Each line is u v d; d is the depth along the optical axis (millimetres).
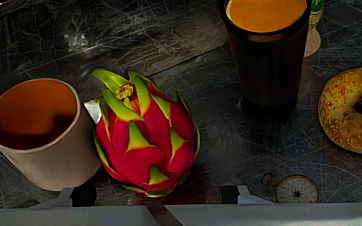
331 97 483
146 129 397
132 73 406
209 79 551
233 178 483
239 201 240
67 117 516
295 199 458
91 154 472
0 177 507
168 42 589
